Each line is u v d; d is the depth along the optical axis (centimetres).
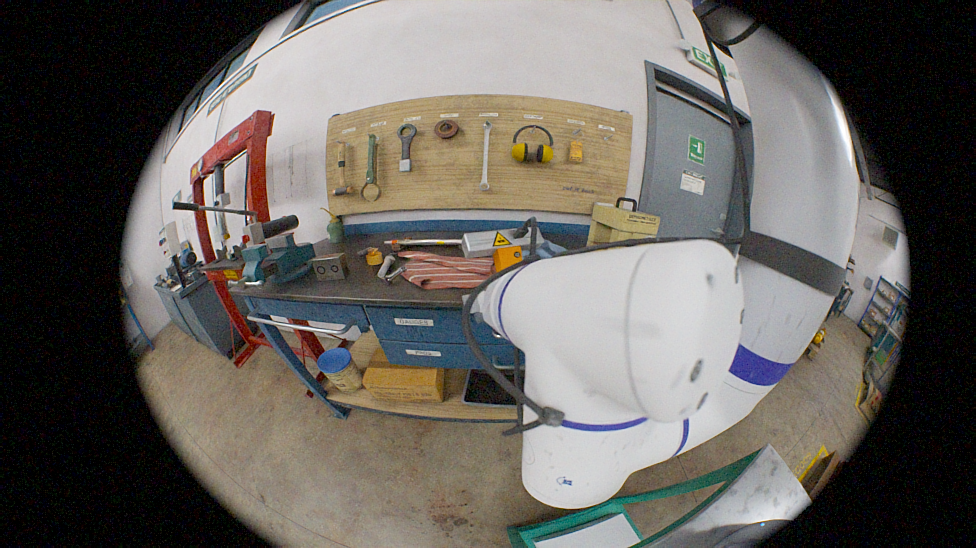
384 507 38.7
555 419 10.0
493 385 93.7
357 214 92.4
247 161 36.5
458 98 64.7
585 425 9.9
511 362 56.1
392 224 93.1
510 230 25.1
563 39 47.9
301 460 44.5
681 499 38.1
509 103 67.8
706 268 5.9
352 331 132.0
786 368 7.5
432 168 81.3
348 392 76.6
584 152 80.9
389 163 77.7
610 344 7.4
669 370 5.5
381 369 77.2
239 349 91.5
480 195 89.5
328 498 31.5
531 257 18.5
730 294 6.9
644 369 6.1
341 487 40.7
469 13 32.9
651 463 10.3
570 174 86.3
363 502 37.5
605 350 7.6
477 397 86.5
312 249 53.6
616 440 9.5
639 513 38.0
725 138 83.9
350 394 76.5
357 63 44.3
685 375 5.4
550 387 11.2
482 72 60.5
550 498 10.6
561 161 83.1
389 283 43.6
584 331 8.7
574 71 60.7
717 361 6.7
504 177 86.0
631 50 48.1
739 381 10.1
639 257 8.3
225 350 73.4
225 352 72.9
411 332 48.8
